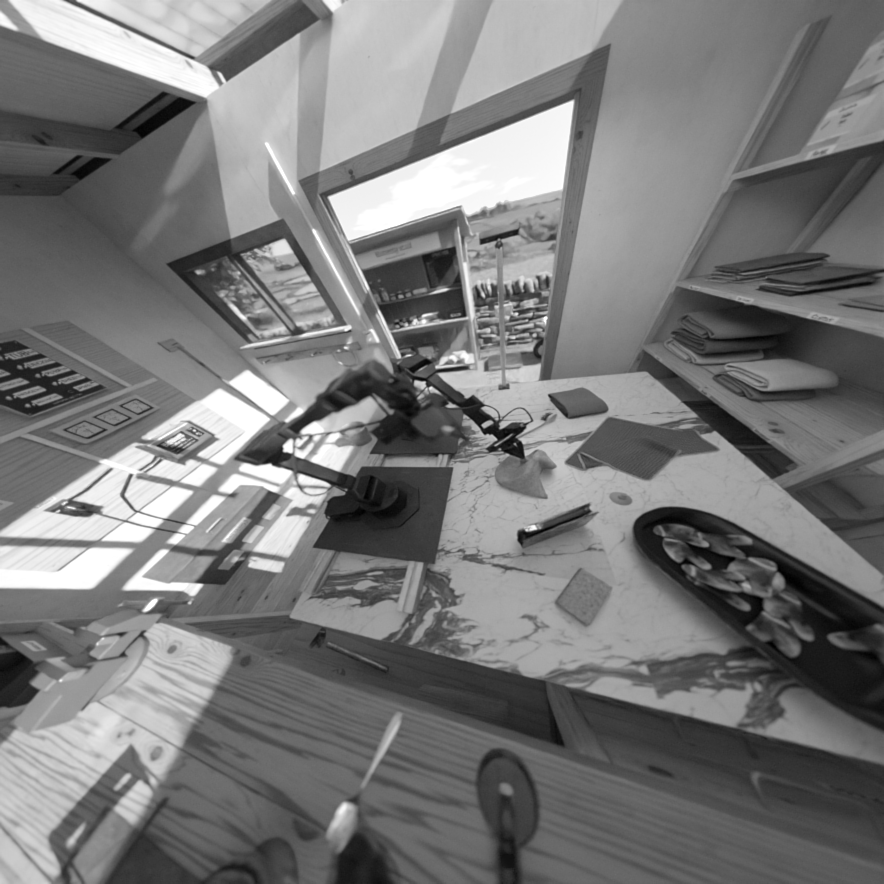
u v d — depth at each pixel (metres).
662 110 0.714
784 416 0.722
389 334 1.536
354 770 0.343
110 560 1.230
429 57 0.695
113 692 0.479
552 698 0.650
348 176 0.926
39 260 1.066
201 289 1.435
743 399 0.812
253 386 1.957
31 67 0.648
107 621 0.504
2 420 0.968
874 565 0.746
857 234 0.760
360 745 0.360
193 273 1.400
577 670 0.407
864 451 0.496
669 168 0.803
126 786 0.376
